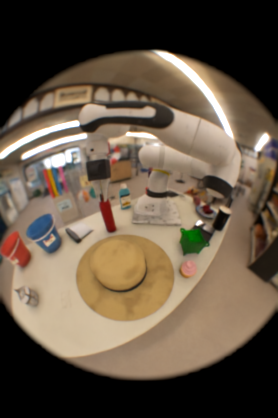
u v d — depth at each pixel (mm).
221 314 415
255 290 410
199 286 758
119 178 3823
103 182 347
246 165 4648
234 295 523
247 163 4478
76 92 704
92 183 347
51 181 1189
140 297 231
